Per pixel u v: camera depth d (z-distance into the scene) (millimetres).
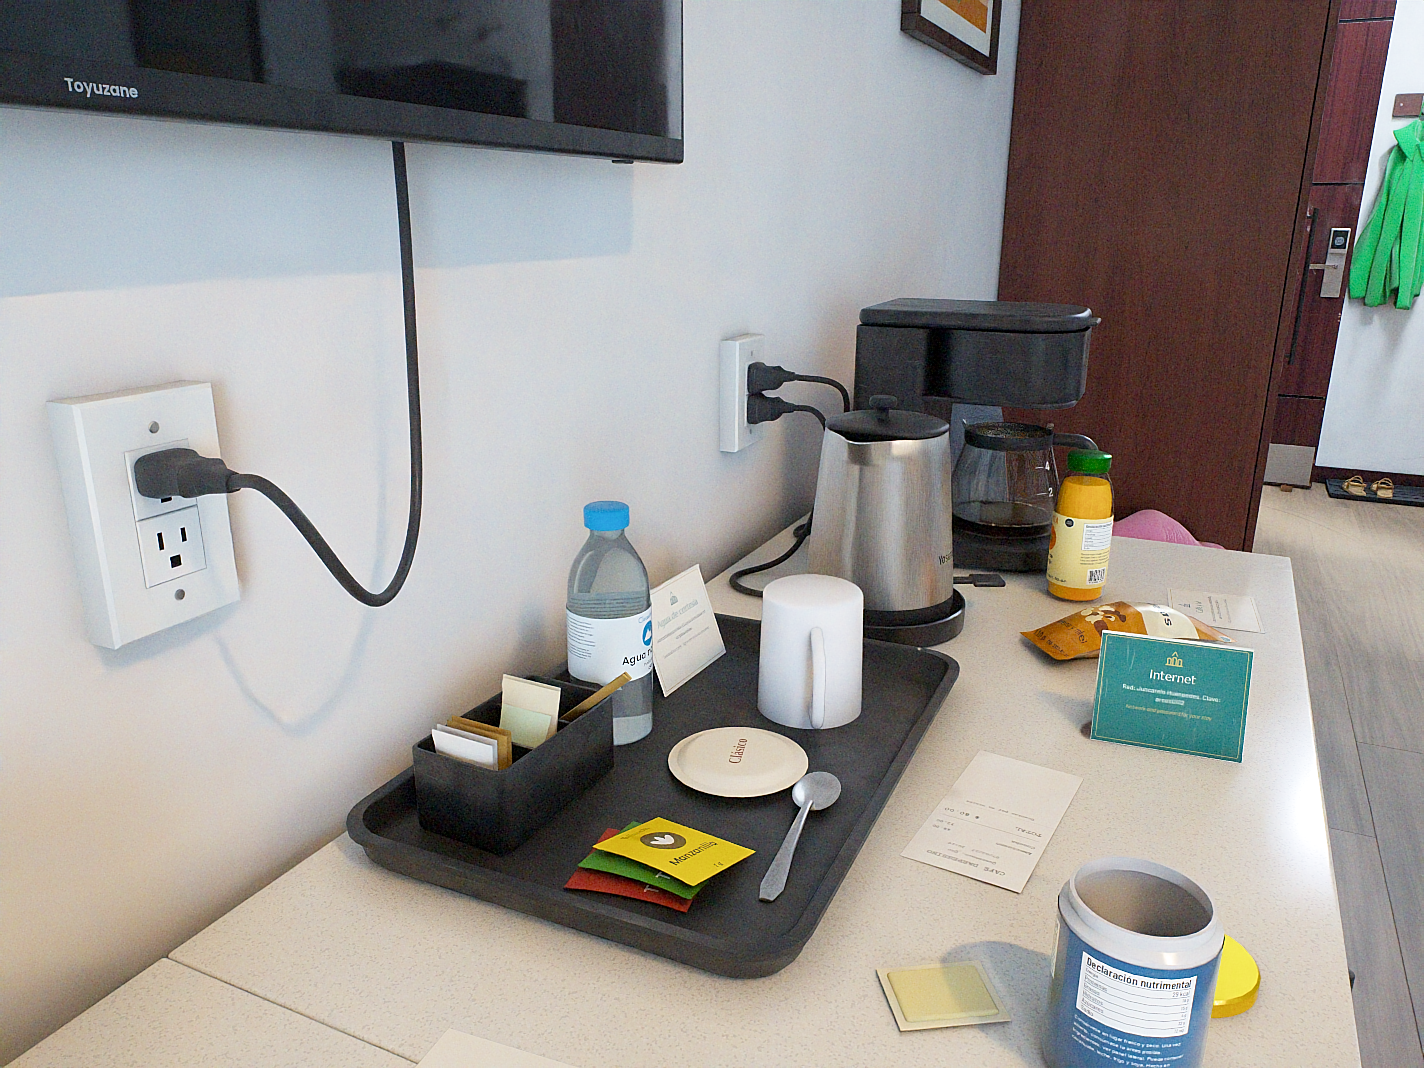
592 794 684
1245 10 2018
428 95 556
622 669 726
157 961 538
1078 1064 451
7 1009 492
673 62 782
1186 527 2312
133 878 544
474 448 750
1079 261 2262
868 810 630
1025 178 2264
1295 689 852
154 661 538
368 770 694
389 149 638
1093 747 758
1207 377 2215
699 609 884
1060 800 687
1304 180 2053
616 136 726
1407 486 4861
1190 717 747
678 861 590
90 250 480
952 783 709
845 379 1476
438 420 711
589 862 600
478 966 535
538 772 632
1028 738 770
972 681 864
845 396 1114
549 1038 489
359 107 515
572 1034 491
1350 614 3368
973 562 1125
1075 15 2142
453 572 747
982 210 2112
